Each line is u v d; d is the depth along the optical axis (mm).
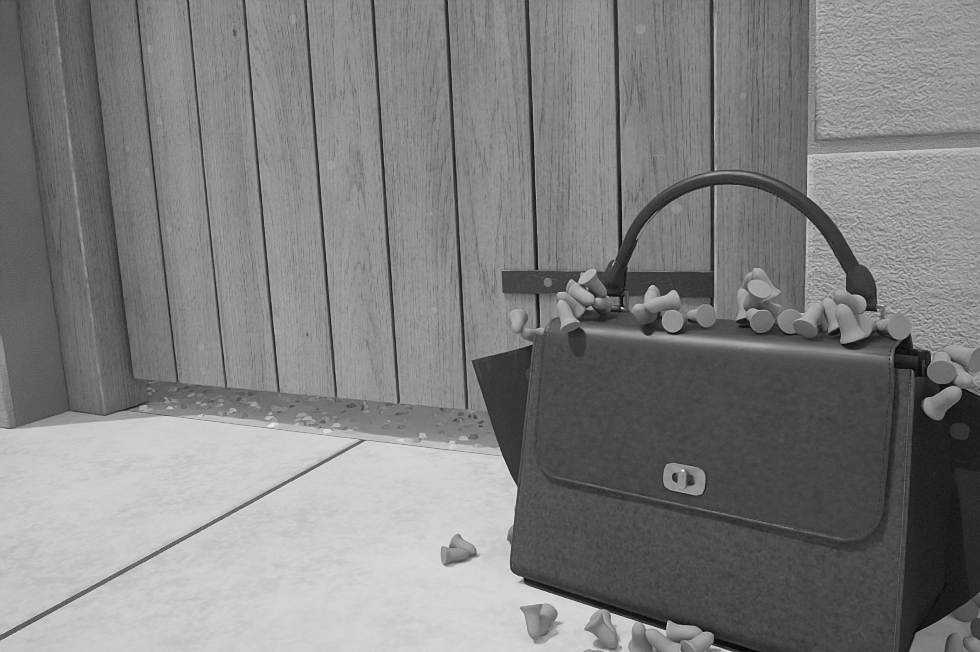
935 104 587
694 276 846
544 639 574
